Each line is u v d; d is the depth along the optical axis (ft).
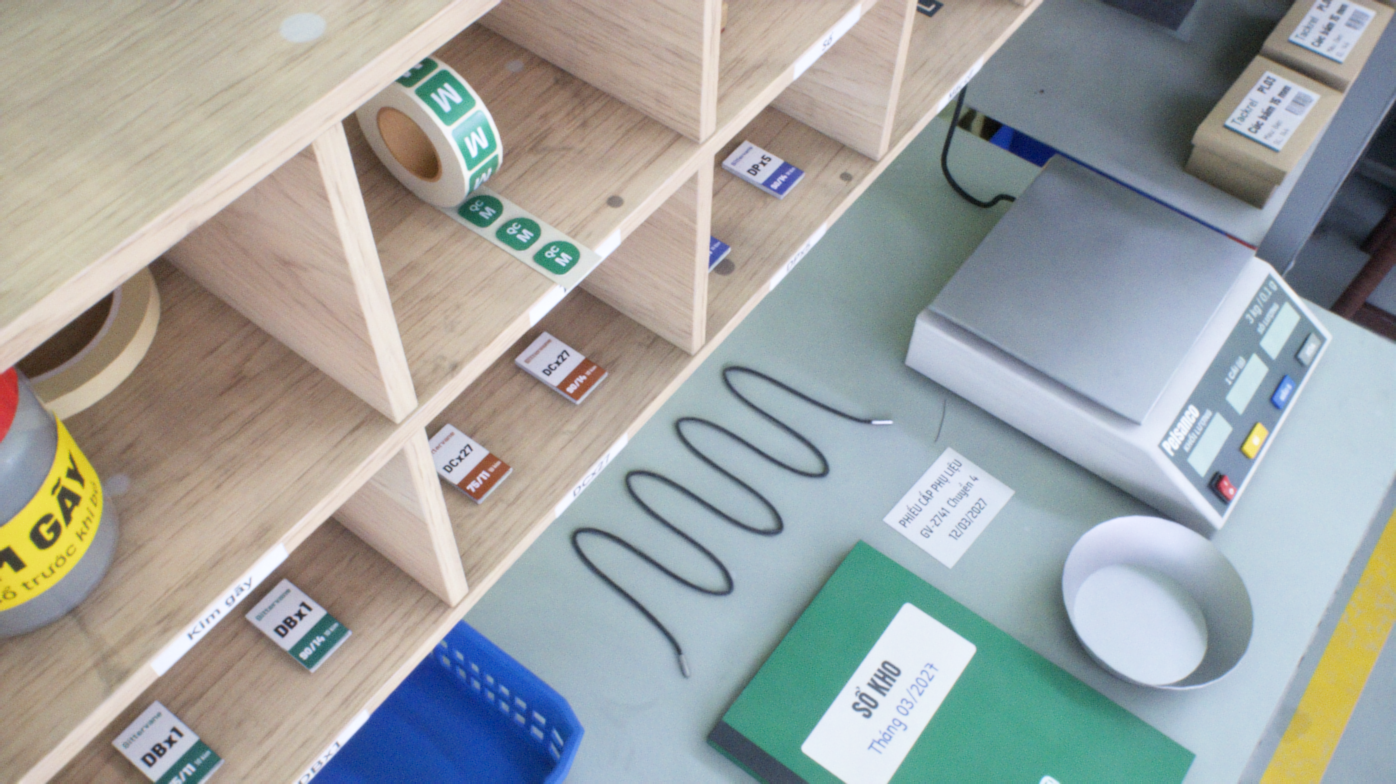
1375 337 3.998
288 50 1.234
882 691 3.238
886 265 4.127
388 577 2.098
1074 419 3.541
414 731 3.190
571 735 2.868
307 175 1.285
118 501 1.556
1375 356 3.955
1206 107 4.595
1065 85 4.647
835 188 2.632
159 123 1.172
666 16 1.787
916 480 3.658
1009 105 4.578
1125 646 3.368
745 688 3.234
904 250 4.166
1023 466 3.694
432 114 1.682
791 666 3.271
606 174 1.894
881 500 3.617
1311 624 3.423
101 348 1.640
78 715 1.400
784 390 3.831
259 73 1.214
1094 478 3.675
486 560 2.120
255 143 1.160
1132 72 4.696
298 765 1.915
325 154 1.250
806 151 2.693
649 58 1.872
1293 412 3.825
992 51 2.929
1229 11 4.912
